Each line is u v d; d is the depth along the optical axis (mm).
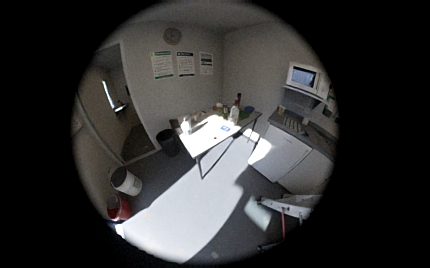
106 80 1007
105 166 668
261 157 920
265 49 671
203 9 359
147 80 867
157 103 1125
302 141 437
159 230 434
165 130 1372
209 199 814
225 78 1572
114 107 1455
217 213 661
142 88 877
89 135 491
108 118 983
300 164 467
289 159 576
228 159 1324
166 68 932
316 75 213
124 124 1877
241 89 1380
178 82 1160
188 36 794
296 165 505
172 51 833
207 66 1276
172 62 932
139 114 1015
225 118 1036
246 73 1141
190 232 472
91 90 473
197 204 763
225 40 1060
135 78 747
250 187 877
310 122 547
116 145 1071
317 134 404
